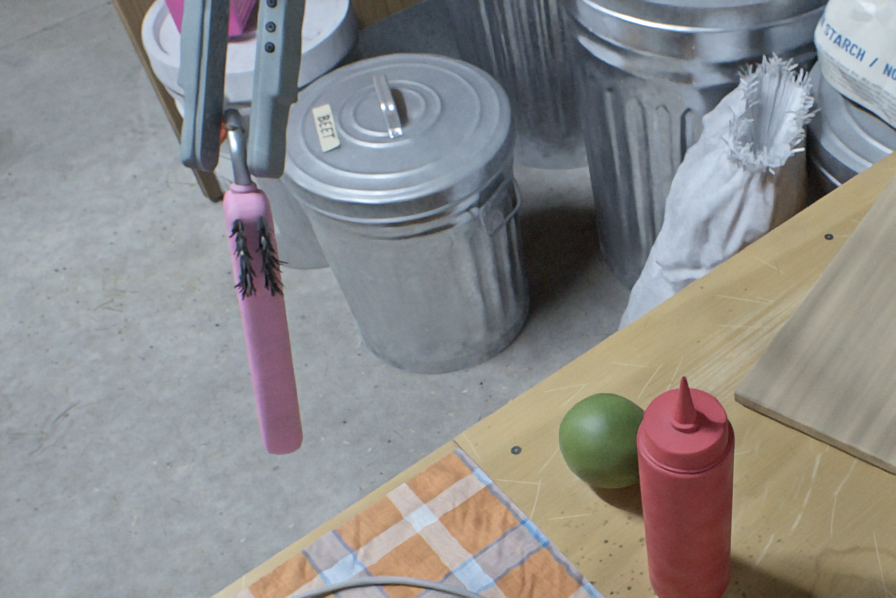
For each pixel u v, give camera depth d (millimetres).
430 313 1867
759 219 1400
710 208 1405
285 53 512
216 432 1934
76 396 1994
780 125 1512
